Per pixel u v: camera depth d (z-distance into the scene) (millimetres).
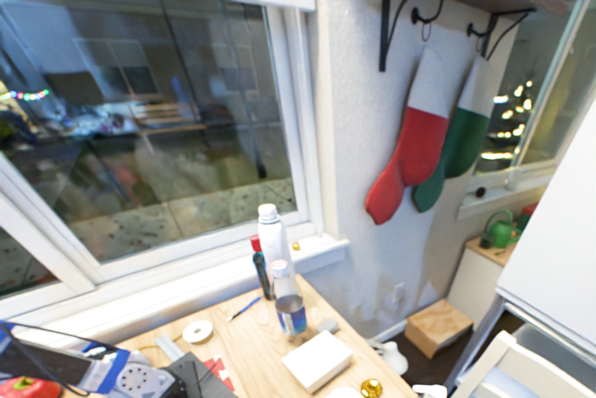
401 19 539
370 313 1330
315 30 506
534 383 468
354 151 693
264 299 731
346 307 1169
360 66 558
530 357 446
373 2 490
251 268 752
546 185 1580
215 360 578
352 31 504
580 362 1255
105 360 323
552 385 438
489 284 1439
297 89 598
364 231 925
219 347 605
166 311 656
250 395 520
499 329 1734
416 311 1662
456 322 1533
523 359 458
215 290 694
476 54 706
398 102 670
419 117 670
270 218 484
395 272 1222
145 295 660
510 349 466
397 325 1614
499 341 473
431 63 587
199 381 477
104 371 308
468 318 1562
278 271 455
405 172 813
